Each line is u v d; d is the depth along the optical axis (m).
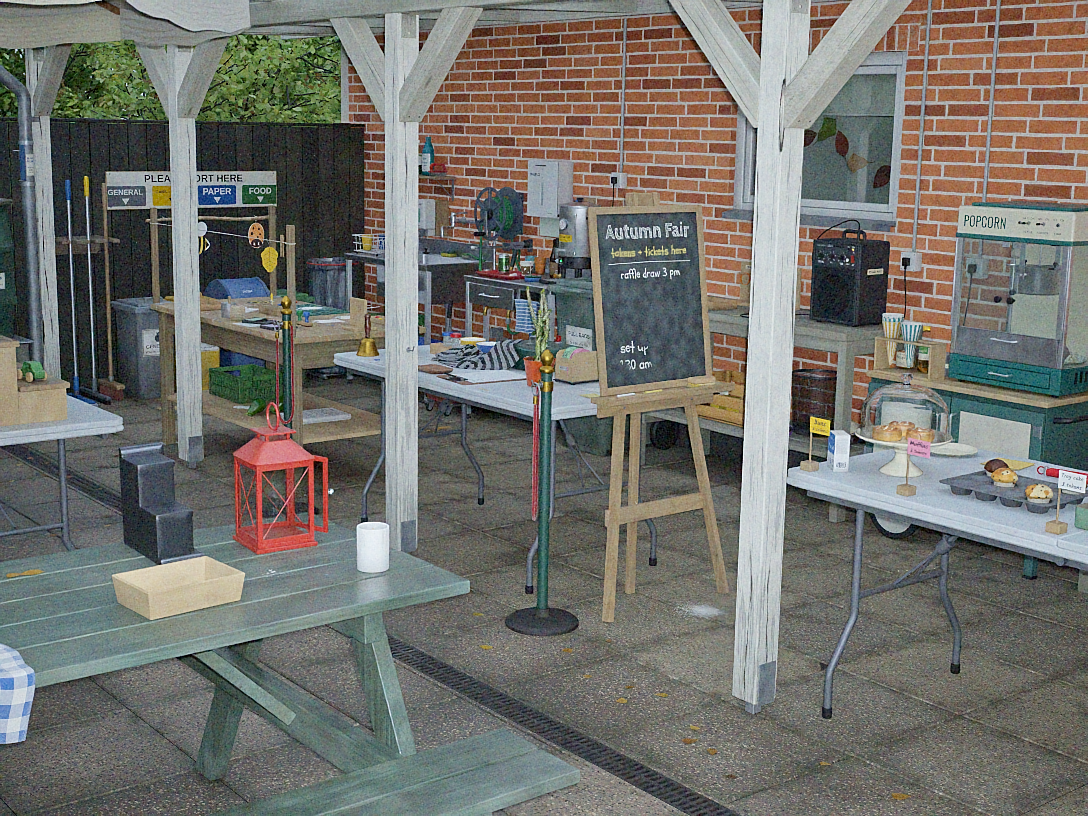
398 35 5.493
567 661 4.832
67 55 8.255
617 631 5.131
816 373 7.319
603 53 8.318
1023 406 5.757
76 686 4.538
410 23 5.509
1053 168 6.180
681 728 4.308
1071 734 4.319
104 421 4.873
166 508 3.322
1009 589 5.691
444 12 5.247
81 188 9.184
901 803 3.854
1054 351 5.717
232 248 9.889
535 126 8.872
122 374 9.373
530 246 9.016
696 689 4.612
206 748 3.901
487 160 9.282
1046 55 6.148
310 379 10.054
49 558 3.322
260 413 7.460
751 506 4.296
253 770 3.974
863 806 3.832
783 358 4.209
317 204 10.239
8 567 3.250
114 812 3.718
